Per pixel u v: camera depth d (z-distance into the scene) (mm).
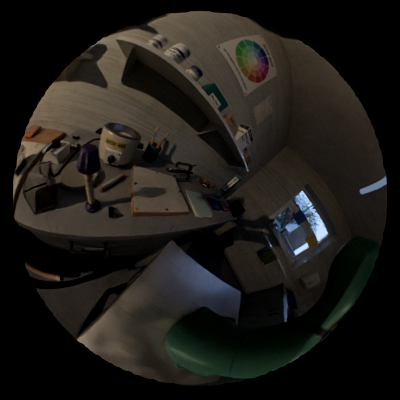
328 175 483
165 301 102
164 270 155
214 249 1561
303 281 495
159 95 249
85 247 138
